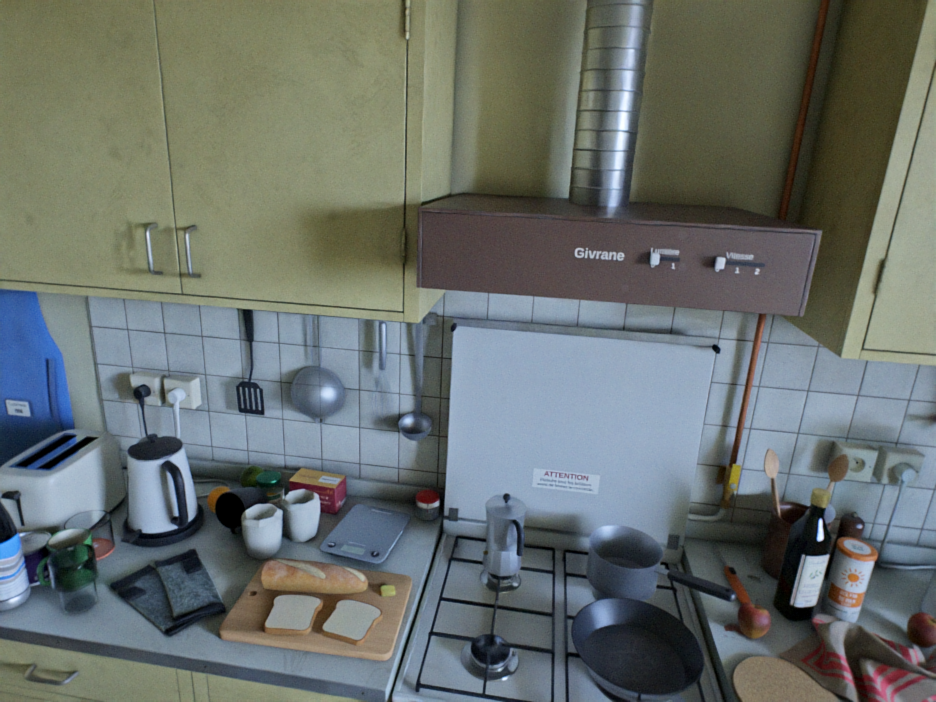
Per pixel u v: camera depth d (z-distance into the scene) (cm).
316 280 117.9
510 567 137.1
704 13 122.7
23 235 125.0
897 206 98.7
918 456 137.7
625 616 124.2
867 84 106.0
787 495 149.5
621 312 142.5
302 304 120.2
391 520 153.3
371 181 110.6
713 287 92.8
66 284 128.1
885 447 141.3
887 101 99.0
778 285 91.2
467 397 148.0
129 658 114.5
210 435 170.5
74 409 175.7
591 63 112.1
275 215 115.3
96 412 174.8
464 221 95.7
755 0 120.7
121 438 175.6
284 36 105.6
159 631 117.8
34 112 116.7
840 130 114.7
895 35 98.3
